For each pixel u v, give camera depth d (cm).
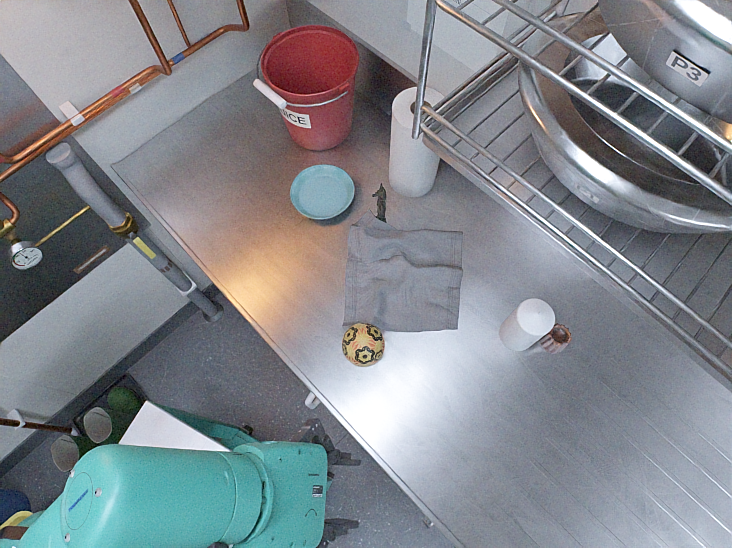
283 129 114.1
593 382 88.5
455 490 81.6
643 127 55.3
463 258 99.4
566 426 85.5
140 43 95.9
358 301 95.7
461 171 57.4
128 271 143.4
